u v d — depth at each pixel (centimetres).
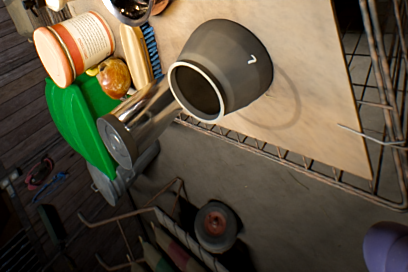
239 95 31.0
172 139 224.4
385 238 5.9
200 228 186.9
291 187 144.0
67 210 320.8
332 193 126.2
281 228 162.4
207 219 193.1
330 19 26.8
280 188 150.5
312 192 134.7
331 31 27.2
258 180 162.0
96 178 215.3
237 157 168.9
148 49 52.6
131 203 371.2
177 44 46.8
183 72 39.3
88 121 118.6
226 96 30.2
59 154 322.0
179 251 189.3
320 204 133.8
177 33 45.7
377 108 98.1
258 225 178.6
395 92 28.4
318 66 29.5
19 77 303.8
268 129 38.3
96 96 124.4
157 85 43.0
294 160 135.7
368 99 99.2
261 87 32.6
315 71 30.0
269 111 37.0
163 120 39.5
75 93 116.7
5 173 283.4
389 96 26.7
